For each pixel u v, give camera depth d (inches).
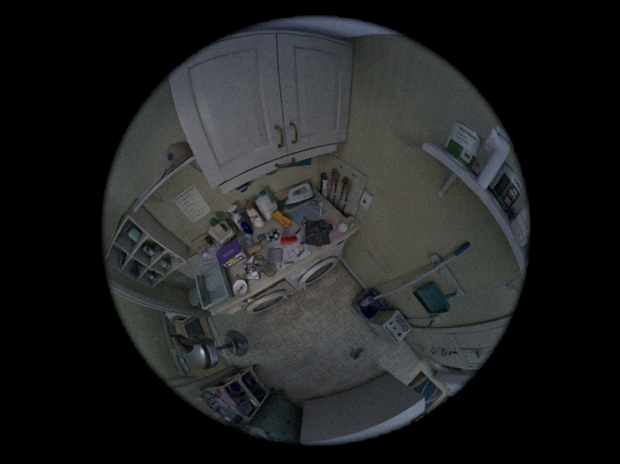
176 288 36.15
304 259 34.50
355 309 55.34
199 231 33.11
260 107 13.58
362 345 45.96
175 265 26.75
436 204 17.24
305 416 15.74
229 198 33.78
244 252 33.31
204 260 32.11
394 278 37.66
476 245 11.41
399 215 26.55
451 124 7.72
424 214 20.52
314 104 17.24
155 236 17.31
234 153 16.98
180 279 37.29
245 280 30.86
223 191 20.19
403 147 17.53
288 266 33.40
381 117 17.04
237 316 53.08
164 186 17.08
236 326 49.88
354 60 10.31
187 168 19.57
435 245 20.43
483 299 9.42
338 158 34.18
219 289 28.67
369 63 9.31
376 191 29.31
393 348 42.50
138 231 14.58
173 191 19.87
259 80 9.67
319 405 22.87
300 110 17.32
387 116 15.96
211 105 8.79
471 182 6.07
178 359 24.66
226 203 34.18
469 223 12.06
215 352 24.09
